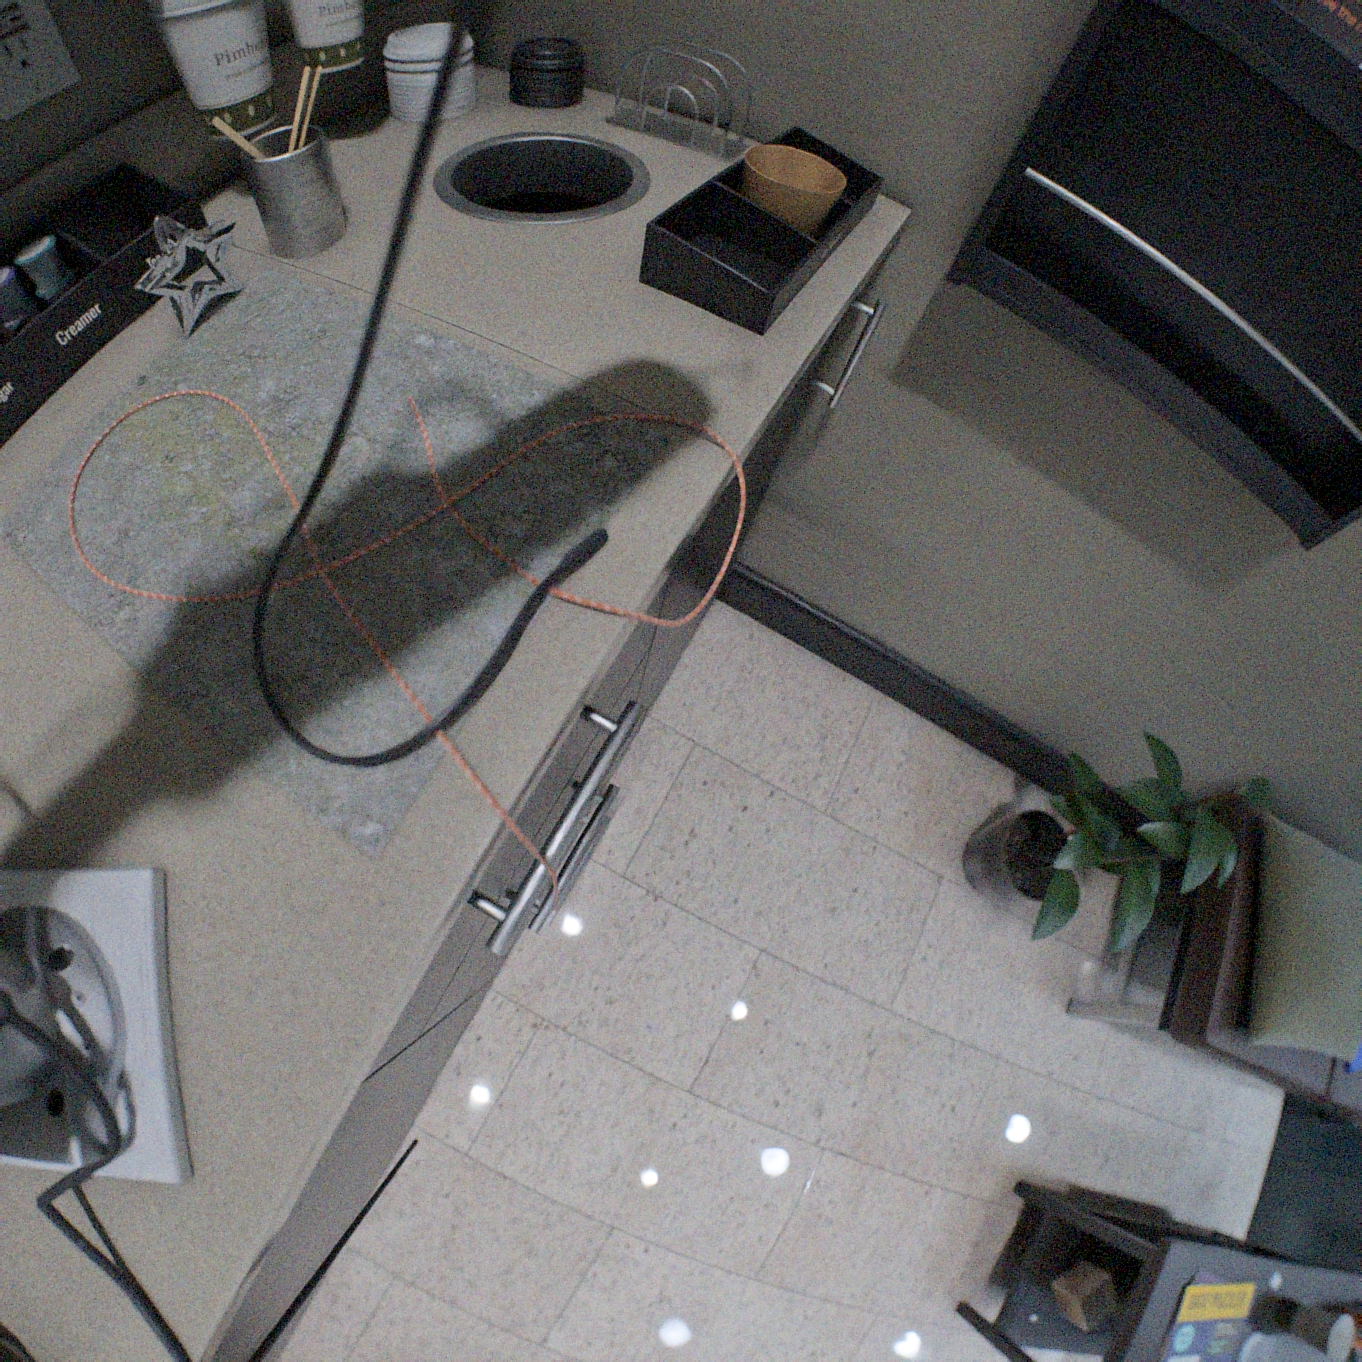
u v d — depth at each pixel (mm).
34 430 282
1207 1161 1052
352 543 291
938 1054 1093
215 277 351
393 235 129
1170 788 794
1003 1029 1128
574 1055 1000
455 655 280
